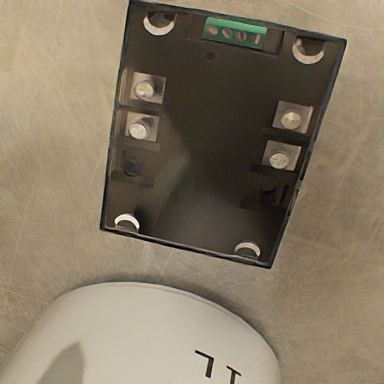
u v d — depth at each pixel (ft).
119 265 0.781
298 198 0.662
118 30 0.595
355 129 0.599
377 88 0.569
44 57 0.631
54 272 0.818
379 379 0.803
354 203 0.649
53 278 0.825
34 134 0.692
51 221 0.764
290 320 0.770
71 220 0.755
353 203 0.649
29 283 0.844
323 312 0.750
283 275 0.729
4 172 0.736
